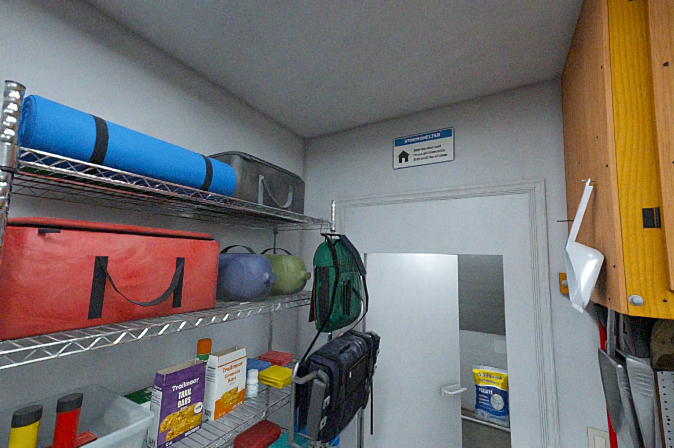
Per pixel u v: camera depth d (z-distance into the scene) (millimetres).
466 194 1526
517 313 1368
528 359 1330
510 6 1011
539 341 1309
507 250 1414
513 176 1437
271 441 1430
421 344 1961
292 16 1068
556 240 1325
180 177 872
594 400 1212
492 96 1525
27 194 879
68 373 976
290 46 1215
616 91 774
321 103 1645
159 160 813
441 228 1581
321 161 2051
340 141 1985
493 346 3634
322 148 2058
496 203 1459
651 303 702
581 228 1072
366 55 1255
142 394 1028
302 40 1180
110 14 1093
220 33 1159
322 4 1015
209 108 1458
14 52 897
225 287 1139
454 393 1977
